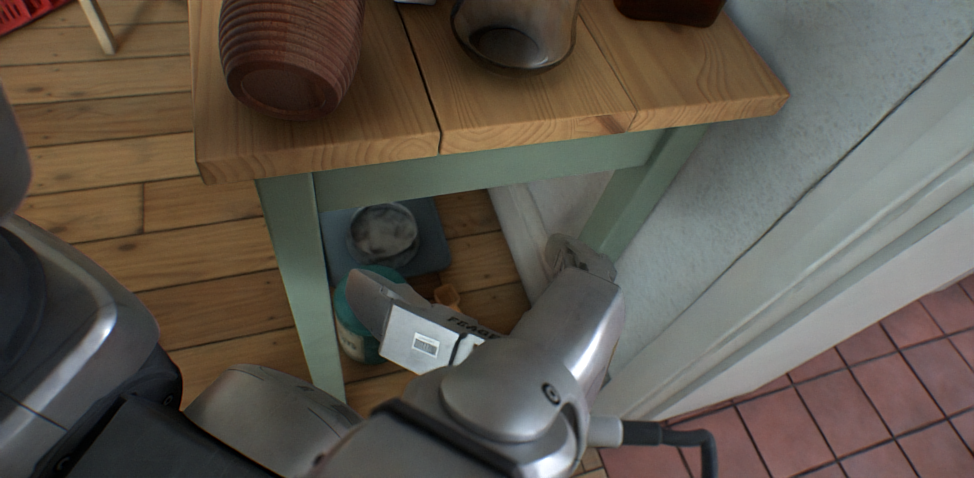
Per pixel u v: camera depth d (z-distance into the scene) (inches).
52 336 8.25
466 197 49.00
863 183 16.43
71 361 8.15
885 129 15.55
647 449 39.37
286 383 11.25
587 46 17.28
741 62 18.25
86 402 8.54
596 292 9.86
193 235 42.54
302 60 11.52
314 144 13.35
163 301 39.31
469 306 43.22
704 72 17.59
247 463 9.67
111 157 45.11
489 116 14.86
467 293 43.82
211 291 40.34
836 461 41.38
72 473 8.78
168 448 9.24
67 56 50.18
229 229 43.35
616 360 33.96
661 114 16.46
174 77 50.95
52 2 52.55
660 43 18.04
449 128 14.37
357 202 18.22
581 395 7.86
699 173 24.10
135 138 46.53
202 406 10.43
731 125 21.84
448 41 16.28
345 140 13.57
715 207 23.49
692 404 38.43
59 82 48.41
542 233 40.66
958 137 13.94
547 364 7.72
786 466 40.36
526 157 18.97
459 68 15.71
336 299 35.31
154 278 40.13
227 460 9.46
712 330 24.24
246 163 13.04
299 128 13.54
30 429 7.80
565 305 9.31
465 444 5.45
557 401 7.13
